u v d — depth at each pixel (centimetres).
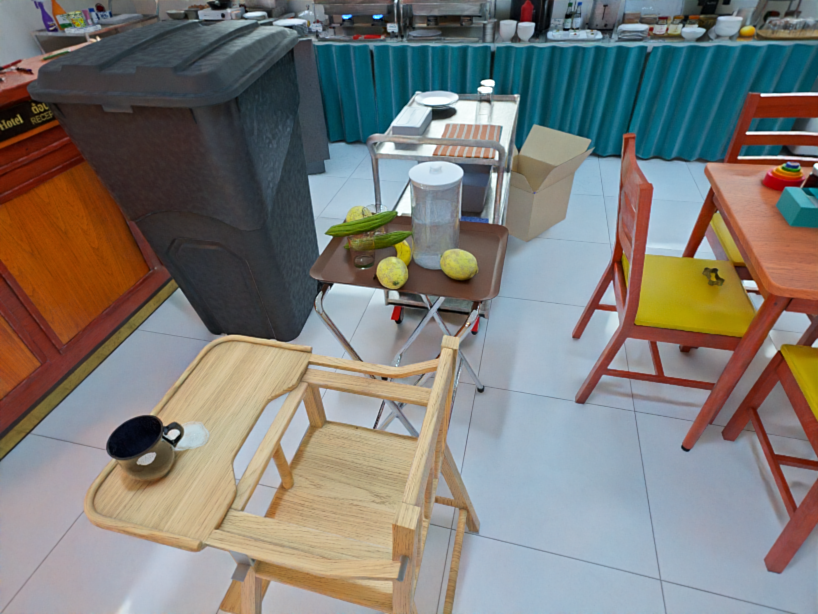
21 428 177.7
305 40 298.0
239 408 93.4
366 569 66.2
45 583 139.8
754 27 325.1
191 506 78.1
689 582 132.8
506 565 137.6
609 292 232.1
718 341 148.6
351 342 212.2
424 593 132.9
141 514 77.5
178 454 85.9
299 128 184.0
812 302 118.1
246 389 97.1
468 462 163.5
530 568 136.8
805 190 138.0
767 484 153.8
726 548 139.3
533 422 175.2
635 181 132.1
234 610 103.4
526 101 345.1
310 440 109.8
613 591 131.6
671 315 150.1
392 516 95.1
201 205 156.9
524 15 326.8
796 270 117.8
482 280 114.8
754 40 297.5
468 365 179.6
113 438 78.4
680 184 316.8
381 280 108.9
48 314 180.2
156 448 77.3
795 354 136.0
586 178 330.2
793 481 154.3
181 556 143.6
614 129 339.8
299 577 87.2
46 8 370.4
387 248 127.6
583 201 304.7
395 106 366.4
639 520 146.2
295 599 133.1
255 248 170.5
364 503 97.5
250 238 166.8
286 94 166.1
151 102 129.3
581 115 342.1
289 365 101.8
